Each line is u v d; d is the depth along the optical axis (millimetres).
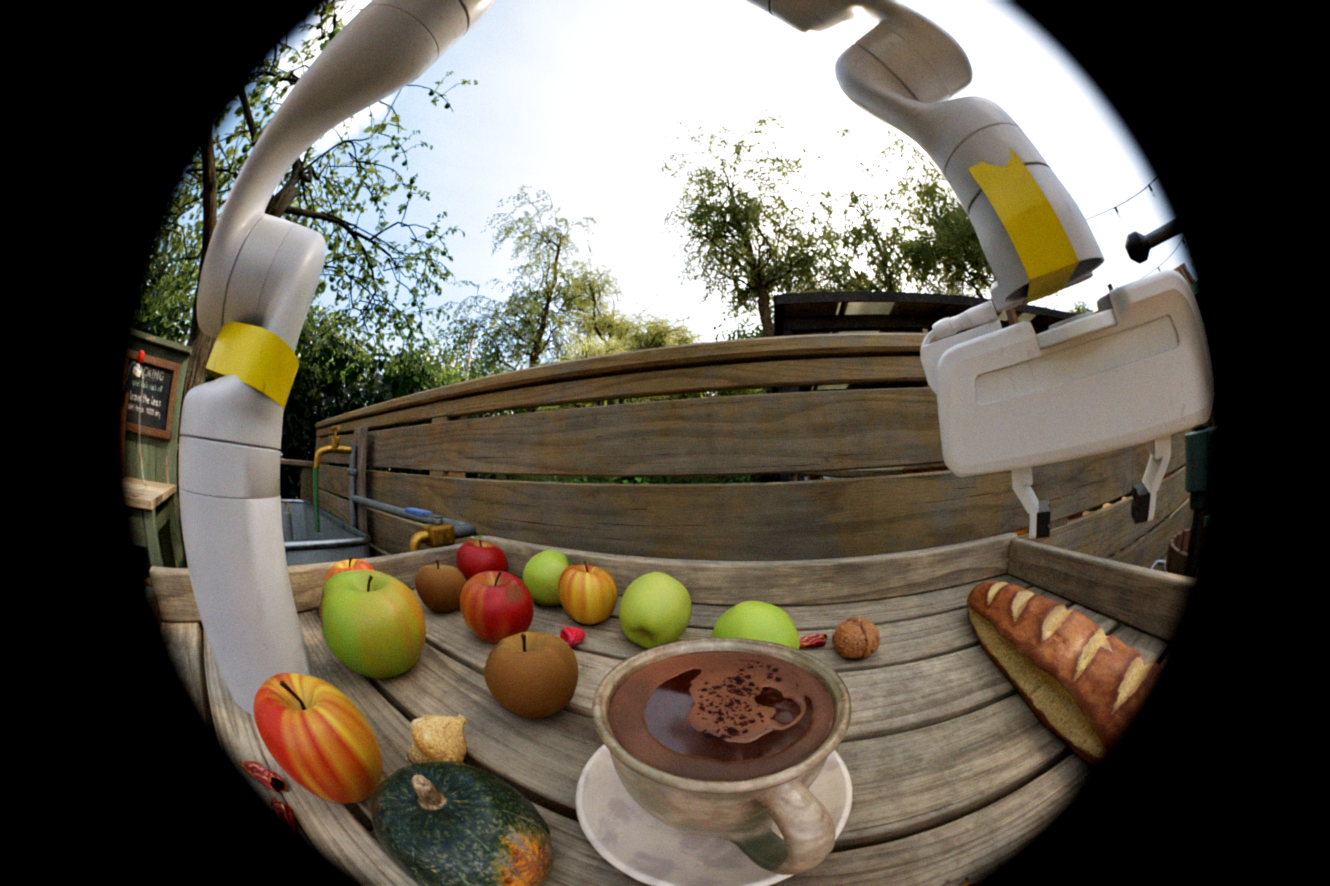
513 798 56
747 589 354
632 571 396
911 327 2797
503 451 578
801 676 109
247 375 70
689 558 460
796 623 292
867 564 318
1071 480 268
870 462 404
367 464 761
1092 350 56
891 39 57
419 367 3668
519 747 116
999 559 257
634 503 493
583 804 73
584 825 60
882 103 96
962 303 2410
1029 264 68
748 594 353
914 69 66
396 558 300
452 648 211
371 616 132
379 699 109
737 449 460
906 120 92
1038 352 85
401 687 133
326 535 683
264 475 87
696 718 90
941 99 78
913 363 397
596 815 69
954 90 65
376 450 746
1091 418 61
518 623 240
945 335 140
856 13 58
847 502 408
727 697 102
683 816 53
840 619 282
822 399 433
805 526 420
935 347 147
